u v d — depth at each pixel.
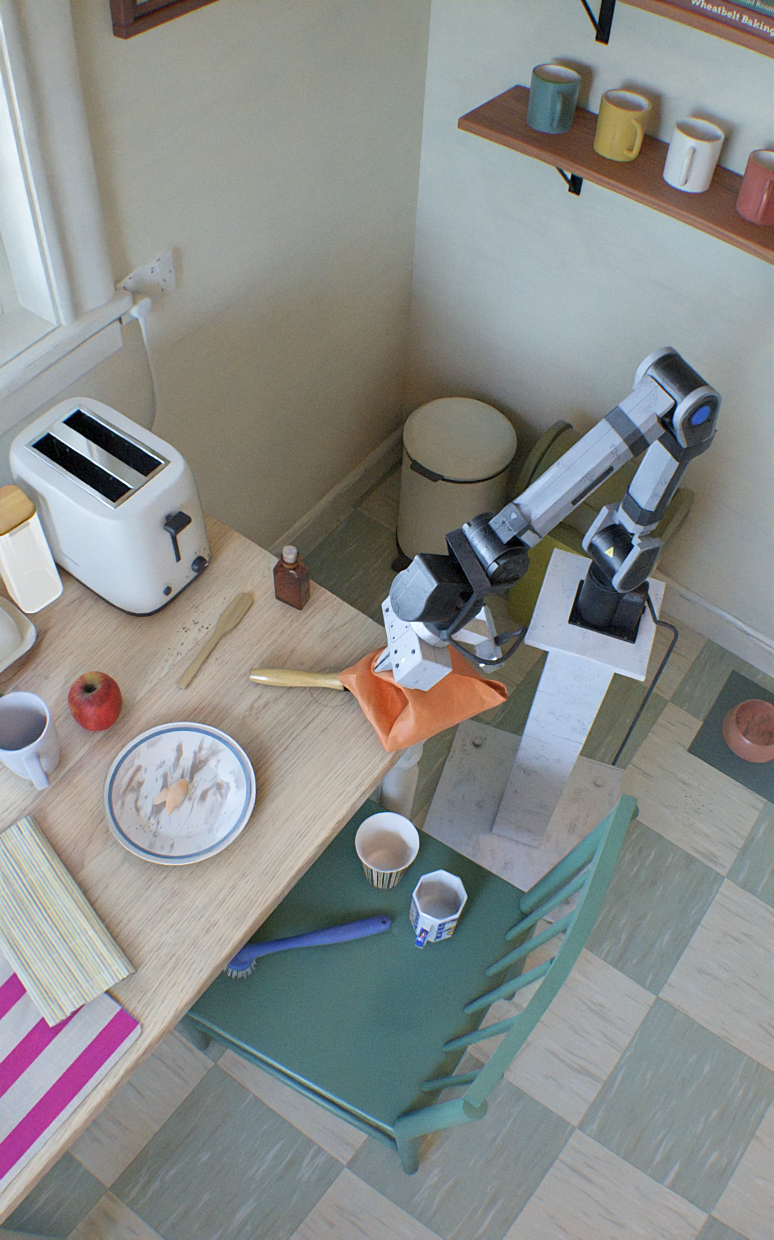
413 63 1.670
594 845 1.150
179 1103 1.623
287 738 1.234
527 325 2.007
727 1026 1.741
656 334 1.817
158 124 1.264
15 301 1.339
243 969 1.307
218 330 1.645
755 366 1.722
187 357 1.614
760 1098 1.659
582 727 1.538
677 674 2.204
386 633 1.333
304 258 1.740
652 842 1.962
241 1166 1.566
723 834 1.977
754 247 1.359
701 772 2.060
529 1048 1.713
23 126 1.068
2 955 1.046
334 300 1.904
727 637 2.224
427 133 1.821
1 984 1.026
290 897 1.402
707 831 1.980
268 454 2.010
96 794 1.174
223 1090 1.643
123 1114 1.604
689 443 1.065
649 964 1.812
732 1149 1.604
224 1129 1.602
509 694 2.154
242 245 1.572
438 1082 1.155
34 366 1.280
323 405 2.094
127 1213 1.502
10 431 1.353
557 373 2.045
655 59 1.435
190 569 1.334
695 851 1.953
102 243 1.281
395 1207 1.538
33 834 1.126
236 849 1.144
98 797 1.172
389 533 2.404
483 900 1.413
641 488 1.179
